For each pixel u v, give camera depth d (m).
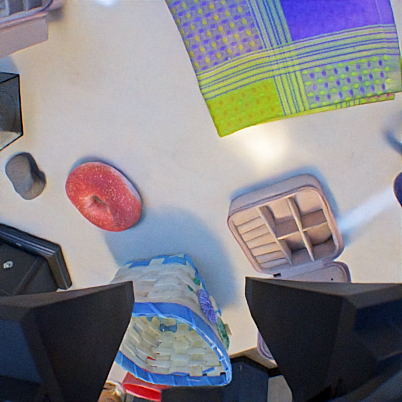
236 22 0.184
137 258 0.381
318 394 0.059
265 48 0.195
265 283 0.102
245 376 2.185
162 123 0.258
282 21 0.178
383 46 0.170
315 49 0.188
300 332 0.077
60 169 0.308
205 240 0.340
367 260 0.323
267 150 0.259
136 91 0.241
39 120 0.271
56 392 0.054
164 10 0.195
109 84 0.240
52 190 0.330
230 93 0.215
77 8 0.197
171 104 0.245
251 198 0.278
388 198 0.267
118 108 0.253
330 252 0.295
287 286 0.085
